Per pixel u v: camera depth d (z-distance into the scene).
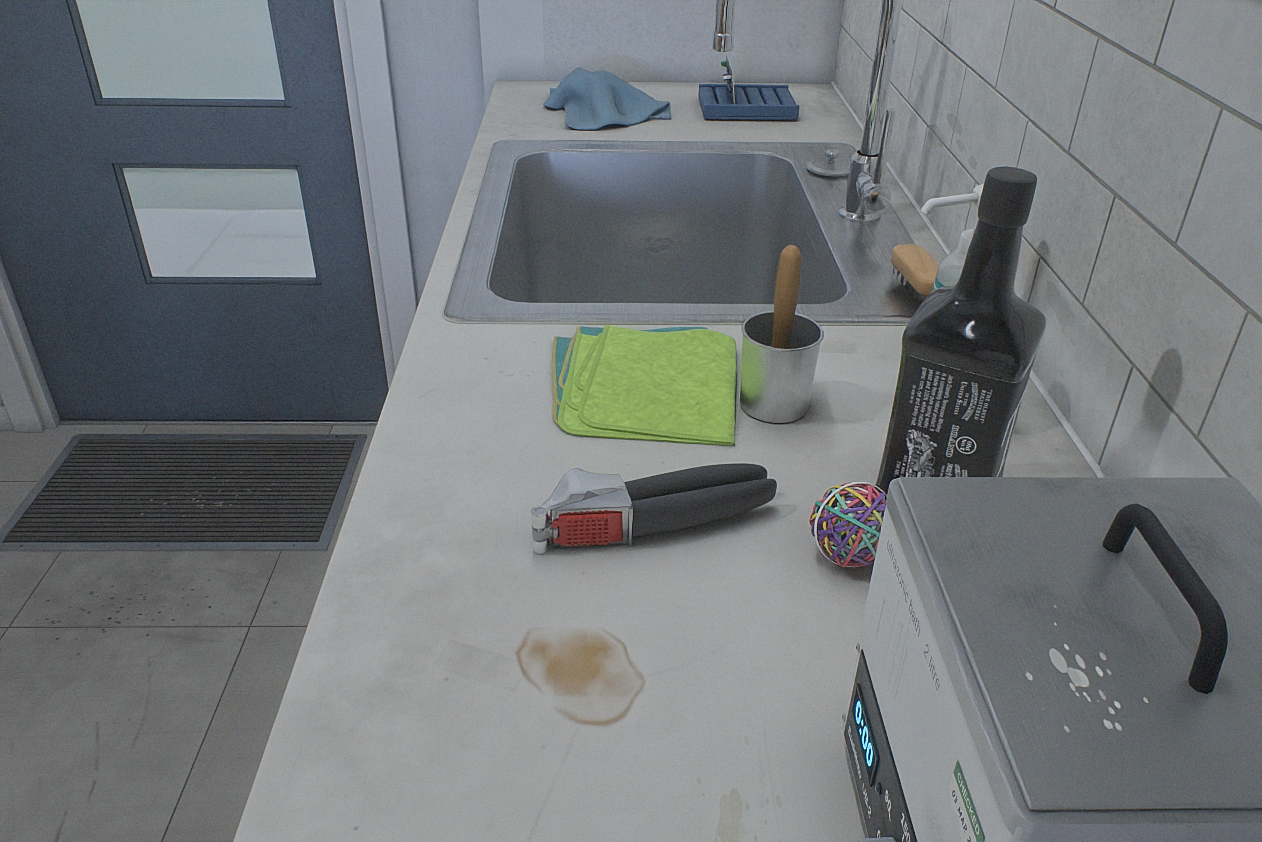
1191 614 0.410
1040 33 0.938
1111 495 0.476
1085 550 0.443
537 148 1.472
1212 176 0.671
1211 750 0.354
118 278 2.229
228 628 1.884
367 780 0.567
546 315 1.031
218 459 2.320
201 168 2.097
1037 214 0.944
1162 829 0.335
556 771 0.574
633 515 0.723
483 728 0.599
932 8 1.250
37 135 2.047
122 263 2.209
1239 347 0.642
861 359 0.974
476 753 0.584
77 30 1.939
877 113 1.191
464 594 0.694
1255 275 0.626
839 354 0.982
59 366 2.352
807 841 0.540
